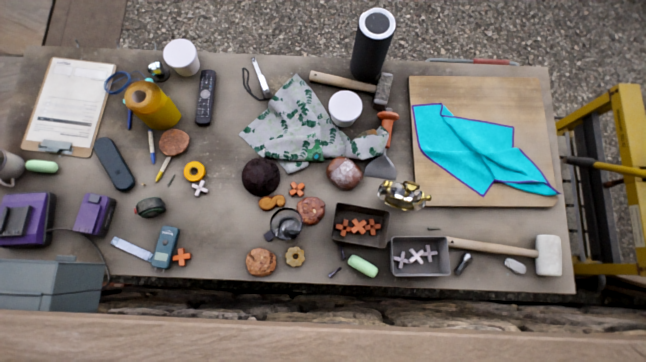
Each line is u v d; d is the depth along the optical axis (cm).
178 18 214.1
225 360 56.2
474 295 179.5
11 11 215.1
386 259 104.8
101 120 113.8
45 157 110.9
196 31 212.9
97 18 214.3
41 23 213.3
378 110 115.8
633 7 220.6
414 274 99.5
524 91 115.9
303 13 216.4
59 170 110.0
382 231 104.8
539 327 101.7
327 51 210.6
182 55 111.3
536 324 105.4
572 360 56.8
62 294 72.7
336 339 57.1
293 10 217.3
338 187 108.5
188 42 112.4
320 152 108.7
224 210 107.7
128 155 111.3
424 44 212.5
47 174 109.7
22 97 115.5
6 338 56.6
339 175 105.8
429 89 115.7
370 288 179.4
